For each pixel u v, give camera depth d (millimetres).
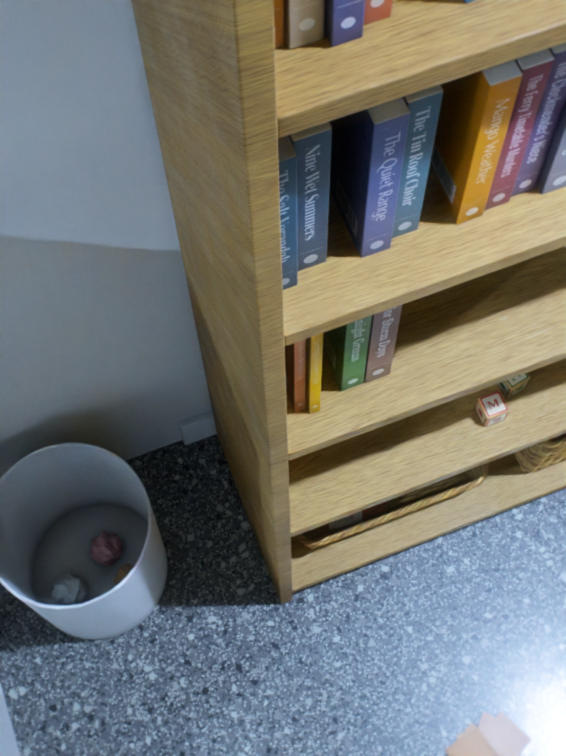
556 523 1998
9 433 1771
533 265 1338
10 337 1507
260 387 1075
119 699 1899
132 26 1071
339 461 1598
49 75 1089
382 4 696
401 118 819
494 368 1290
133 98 1165
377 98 703
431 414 1621
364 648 1923
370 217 935
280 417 1135
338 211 1014
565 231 1002
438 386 1283
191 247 1274
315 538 1919
